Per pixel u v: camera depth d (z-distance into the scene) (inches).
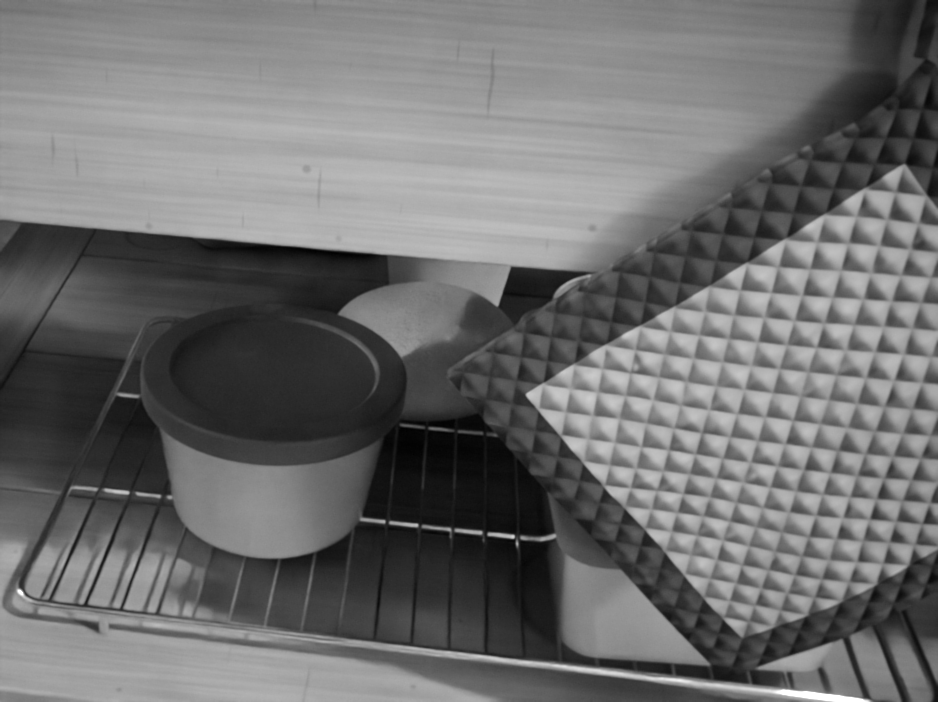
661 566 16.85
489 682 20.81
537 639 21.76
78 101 14.46
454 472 24.87
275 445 20.09
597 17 13.36
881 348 14.54
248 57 13.98
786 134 13.84
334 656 21.13
